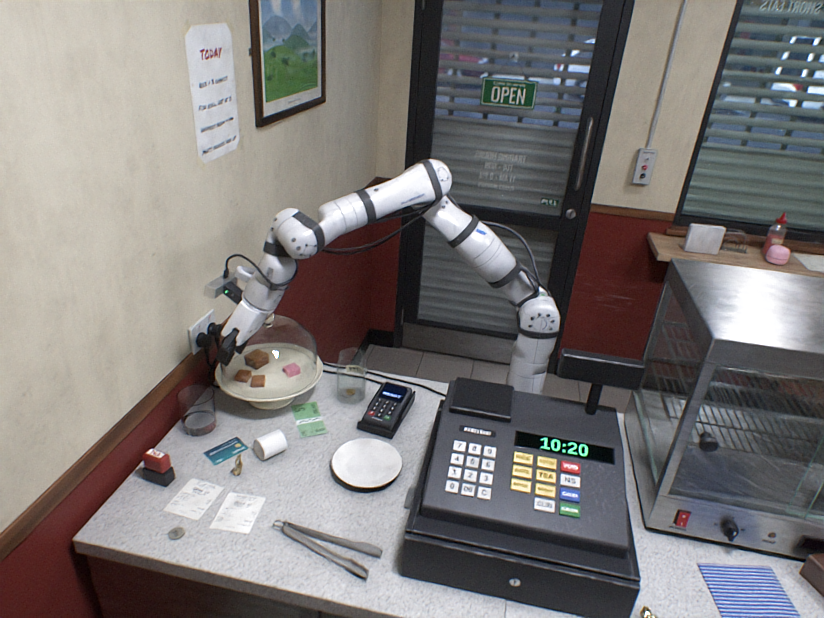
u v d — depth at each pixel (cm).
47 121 91.0
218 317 156.8
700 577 111.4
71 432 107.2
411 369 330.4
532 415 121.8
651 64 256.6
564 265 305.9
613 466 111.5
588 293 309.9
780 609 105.9
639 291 303.7
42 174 91.7
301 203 204.7
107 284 110.7
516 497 106.5
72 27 93.0
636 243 292.9
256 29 149.4
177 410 143.2
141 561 108.1
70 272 100.8
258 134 163.6
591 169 281.4
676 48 252.0
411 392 152.0
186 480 124.3
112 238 110.1
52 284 97.2
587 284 307.7
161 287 128.4
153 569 108.5
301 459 132.4
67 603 113.5
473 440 115.5
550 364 333.6
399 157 297.8
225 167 148.1
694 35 248.5
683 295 118.4
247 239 166.9
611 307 310.8
